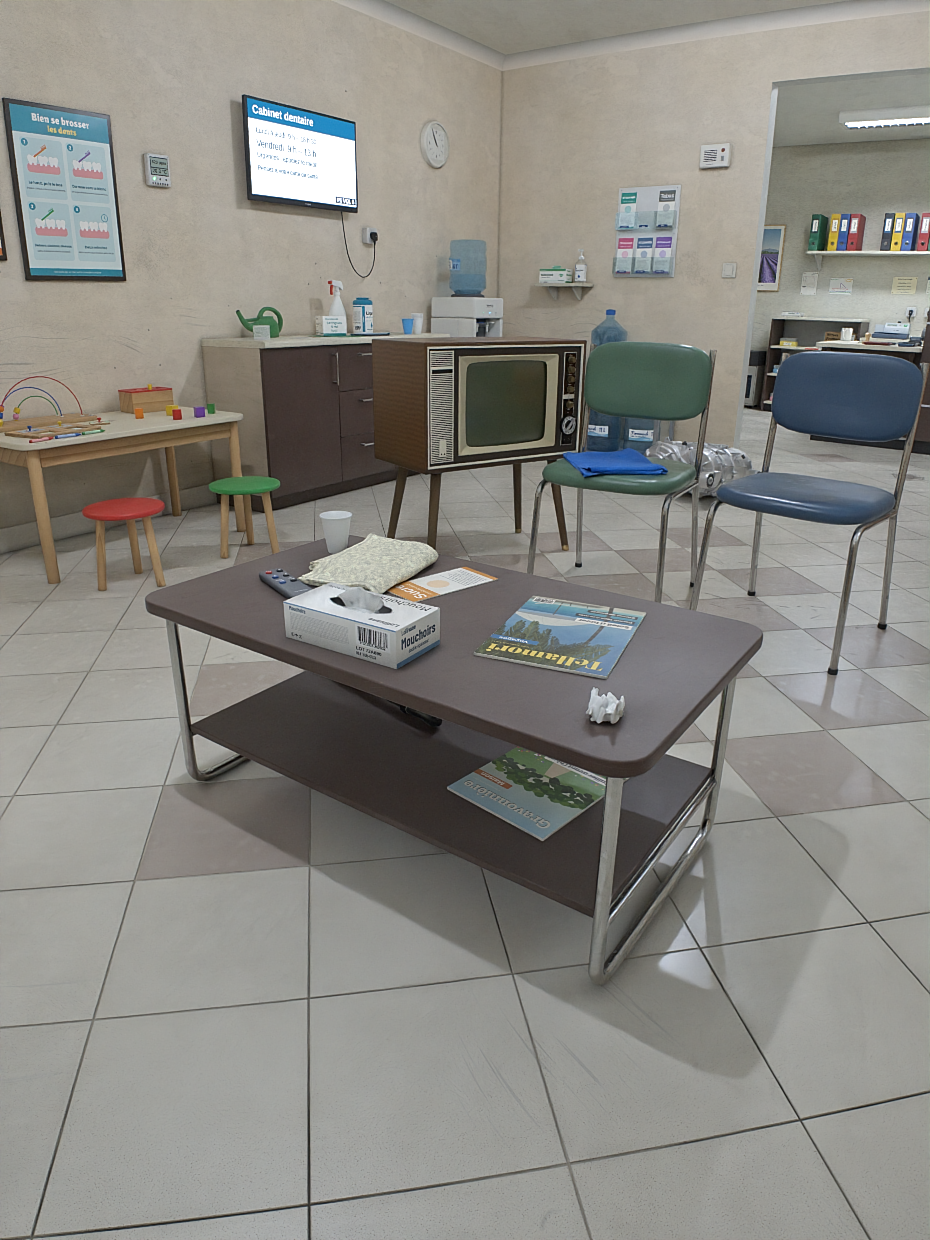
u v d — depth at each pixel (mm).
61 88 2910
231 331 3811
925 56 3750
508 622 1356
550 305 5320
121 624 2454
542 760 1463
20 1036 1052
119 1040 1054
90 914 1279
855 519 2063
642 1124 953
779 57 4119
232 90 3506
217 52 3399
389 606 1263
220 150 3532
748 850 1458
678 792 1378
